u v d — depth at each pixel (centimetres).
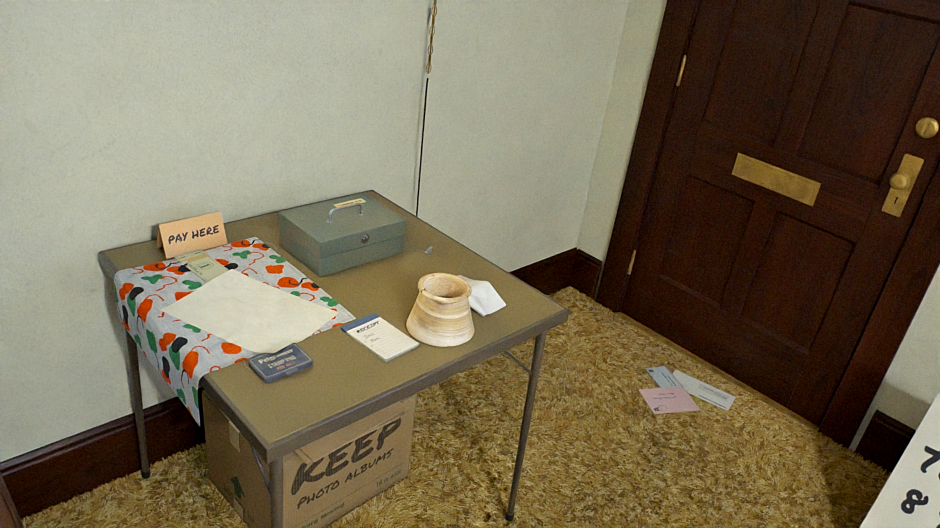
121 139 155.9
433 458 214.8
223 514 186.5
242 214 186.3
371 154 208.3
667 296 283.3
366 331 145.1
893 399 227.9
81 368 172.4
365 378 132.8
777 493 219.9
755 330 258.6
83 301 165.6
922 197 207.4
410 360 139.4
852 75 214.4
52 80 141.0
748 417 252.3
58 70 141.0
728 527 205.0
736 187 250.3
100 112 150.3
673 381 264.2
